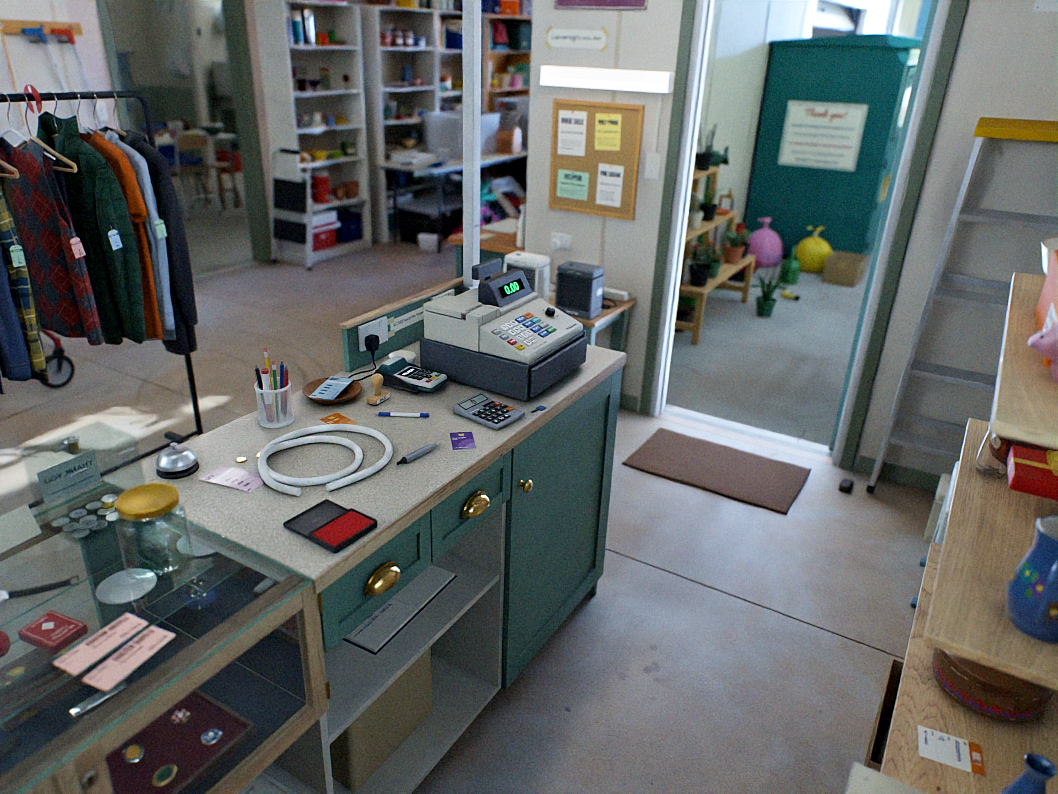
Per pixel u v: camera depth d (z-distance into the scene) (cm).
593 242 392.2
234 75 595.8
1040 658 115.1
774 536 312.7
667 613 268.5
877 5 1017.6
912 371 317.4
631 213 374.3
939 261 301.9
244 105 601.2
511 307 215.3
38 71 470.2
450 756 212.9
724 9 552.5
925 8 1552.2
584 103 367.6
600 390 228.5
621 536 309.2
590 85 357.0
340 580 142.8
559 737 219.7
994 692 147.0
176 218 279.5
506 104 811.4
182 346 298.5
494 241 437.8
